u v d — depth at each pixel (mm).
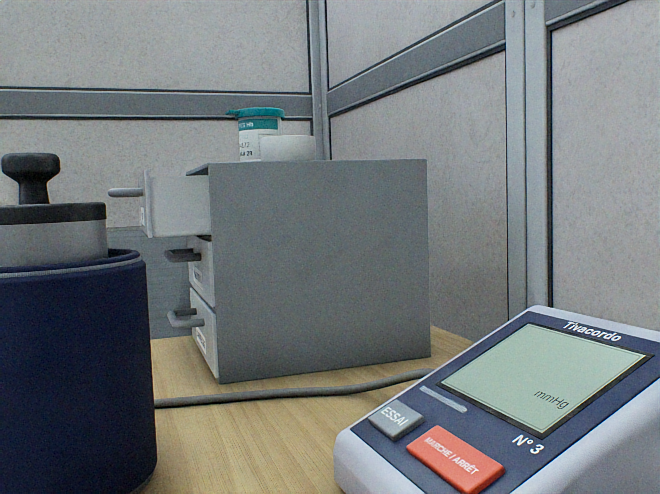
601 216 568
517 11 657
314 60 1282
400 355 604
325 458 389
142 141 1190
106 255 358
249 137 650
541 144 633
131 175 1188
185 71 1207
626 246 542
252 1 1239
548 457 255
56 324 306
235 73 1238
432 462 278
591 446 254
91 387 318
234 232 544
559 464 250
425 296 609
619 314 554
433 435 297
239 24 1234
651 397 265
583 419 267
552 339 338
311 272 569
